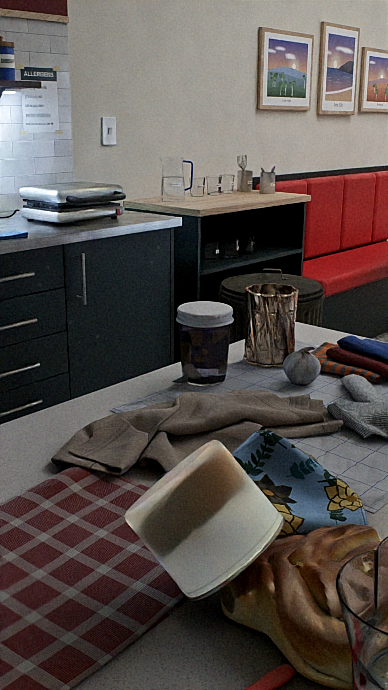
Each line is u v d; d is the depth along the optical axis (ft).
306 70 13.175
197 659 1.550
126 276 8.371
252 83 12.246
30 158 9.247
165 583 1.785
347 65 14.144
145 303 8.701
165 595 1.740
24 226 7.925
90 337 8.156
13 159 9.063
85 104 9.755
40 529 2.020
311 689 1.468
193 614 1.693
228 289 9.369
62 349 7.888
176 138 11.180
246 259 10.884
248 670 1.520
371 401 2.780
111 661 1.542
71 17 9.285
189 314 2.991
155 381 3.172
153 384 3.136
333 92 13.977
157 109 10.755
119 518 2.080
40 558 1.888
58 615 1.672
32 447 2.537
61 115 9.457
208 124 11.651
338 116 14.431
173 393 3.030
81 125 9.782
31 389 7.685
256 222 12.300
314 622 1.475
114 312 8.351
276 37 12.335
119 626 1.632
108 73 9.930
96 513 2.105
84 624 1.641
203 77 11.334
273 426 2.694
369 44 14.732
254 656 1.560
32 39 8.888
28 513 2.100
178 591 1.756
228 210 10.098
